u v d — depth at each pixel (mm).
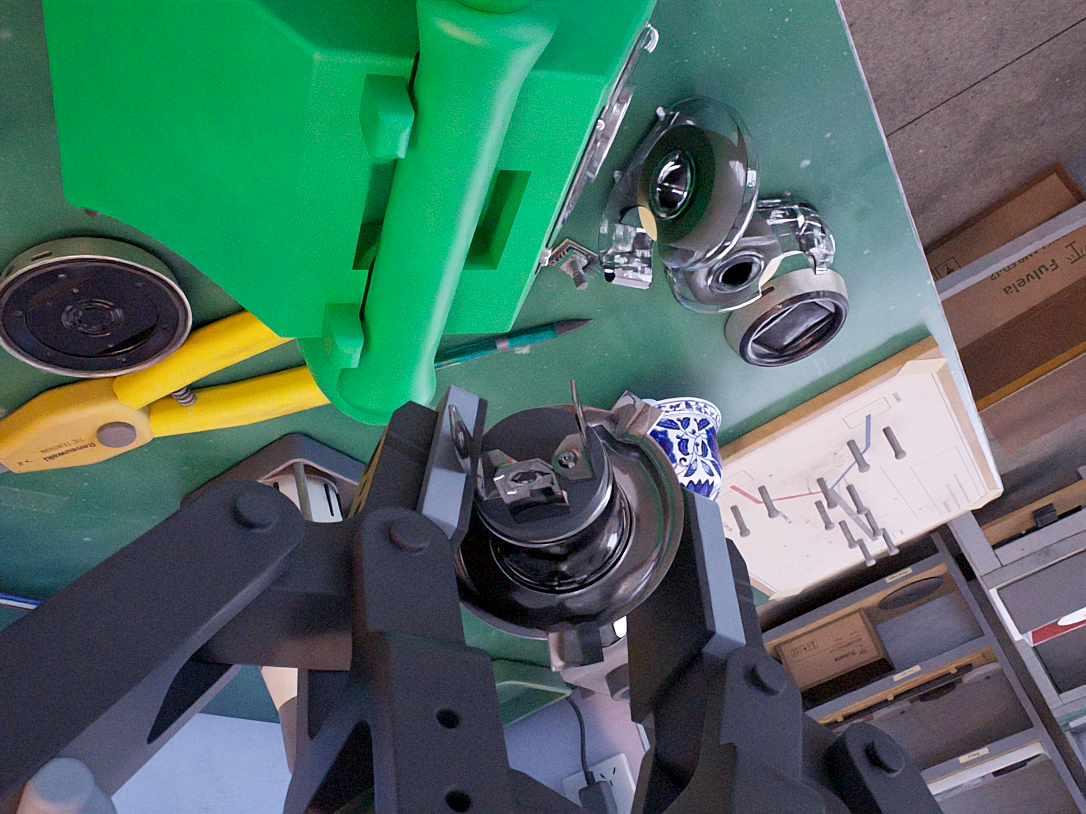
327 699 122
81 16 300
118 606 94
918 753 3817
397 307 316
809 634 3777
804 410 760
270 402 533
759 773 112
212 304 488
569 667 152
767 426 770
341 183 287
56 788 79
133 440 514
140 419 511
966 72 1652
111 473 579
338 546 123
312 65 252
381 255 306
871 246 614
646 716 150
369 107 257
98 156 339
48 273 419
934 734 3813
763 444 776
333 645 122
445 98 255
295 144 274
